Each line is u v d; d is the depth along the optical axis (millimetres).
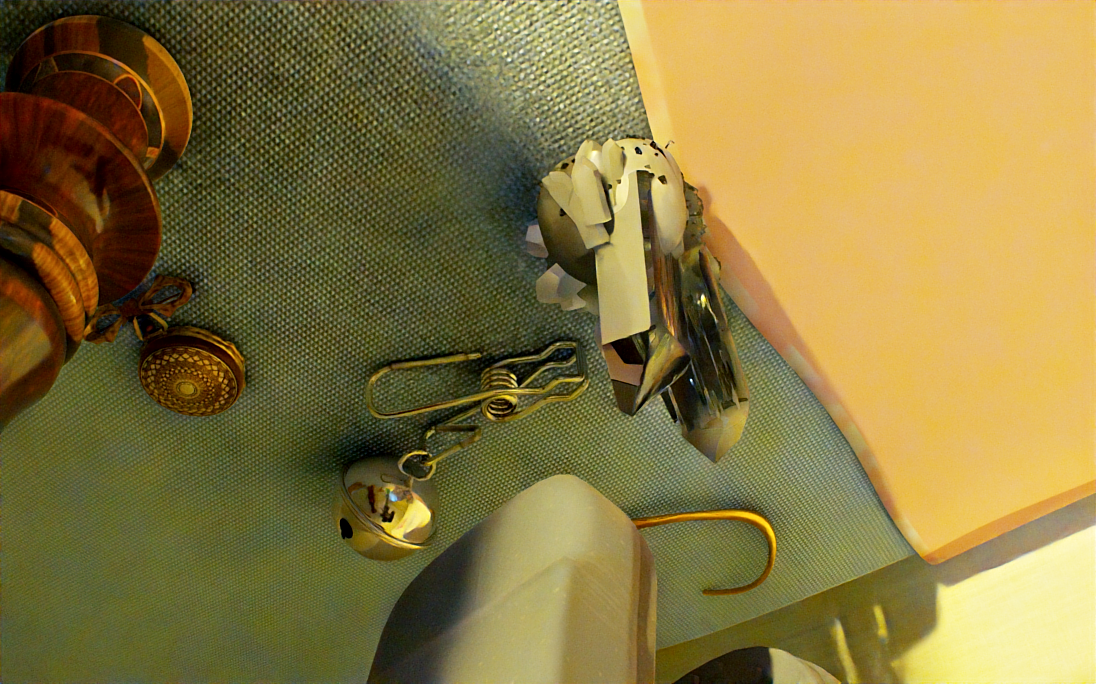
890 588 365
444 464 274
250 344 238
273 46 184
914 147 208
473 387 253
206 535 293
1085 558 325
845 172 211
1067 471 295
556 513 98
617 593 88
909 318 244
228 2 176
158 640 337
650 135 204
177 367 230
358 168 205
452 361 244
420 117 197
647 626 89
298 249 219
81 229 145
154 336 228
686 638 353
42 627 330
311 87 191
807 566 324
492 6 181
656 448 275
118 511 283
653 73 192
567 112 199
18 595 314
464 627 92
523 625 83
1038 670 311
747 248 225
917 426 274
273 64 186
